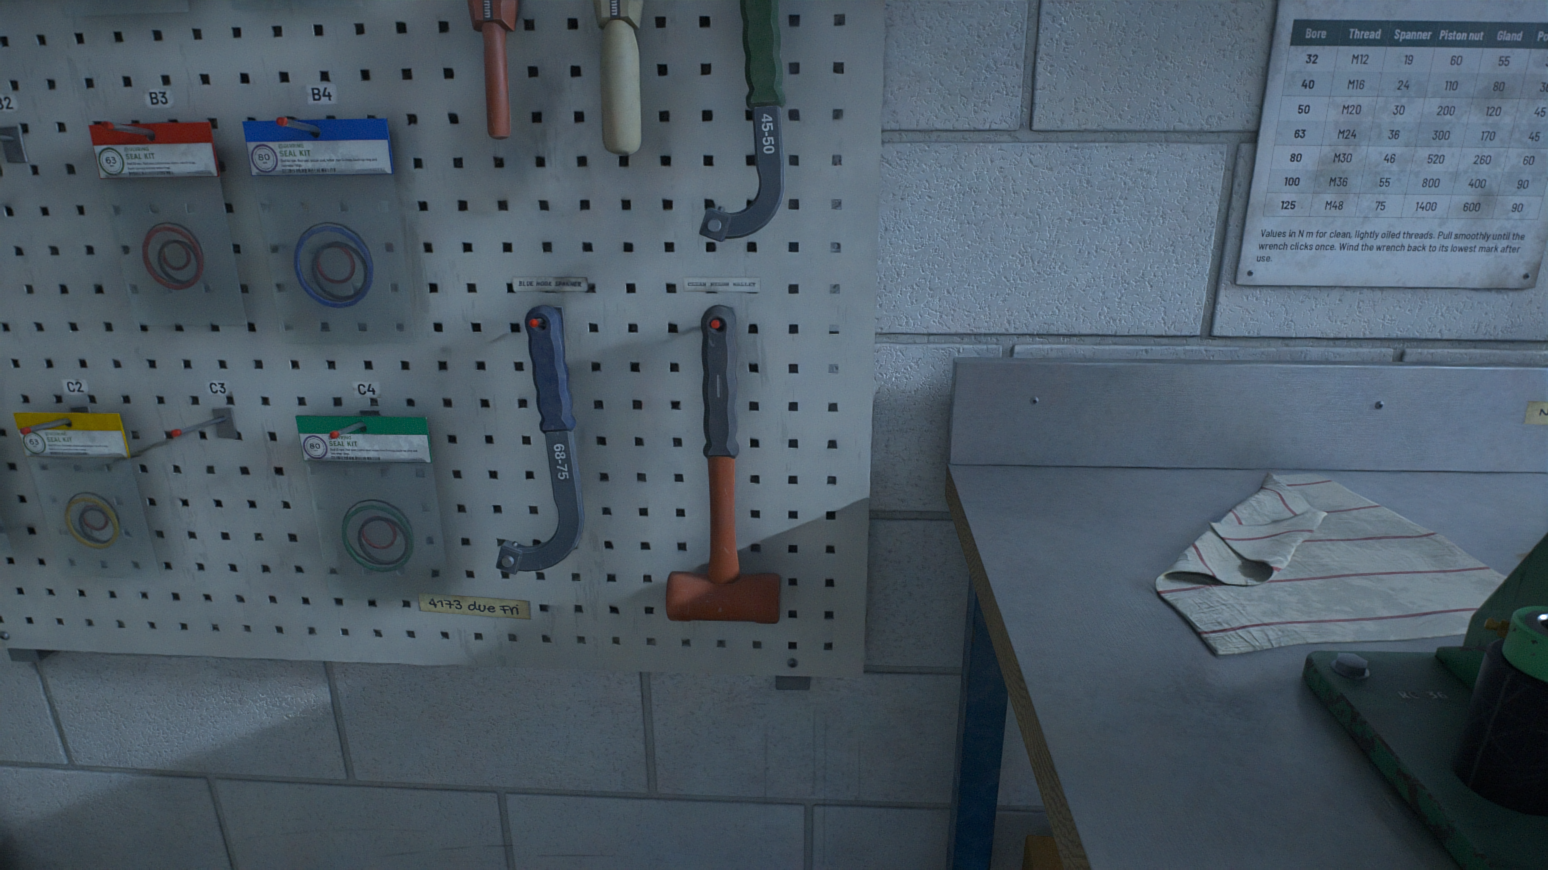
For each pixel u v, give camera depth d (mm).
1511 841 411
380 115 842
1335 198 855
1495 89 815
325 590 1019
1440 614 633
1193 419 892
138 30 828
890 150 871
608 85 766
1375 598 657
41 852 1246
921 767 1107
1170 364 875
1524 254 861
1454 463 891
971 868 1048
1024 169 869
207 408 952
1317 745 504
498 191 860
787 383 907
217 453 969
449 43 818
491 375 922
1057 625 629
